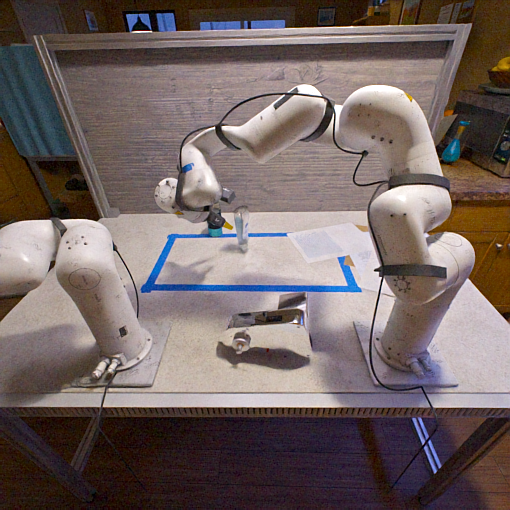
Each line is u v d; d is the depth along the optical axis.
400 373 0.642
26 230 0.535
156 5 5.109
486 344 0.714
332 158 1.175
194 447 1.311
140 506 1.144
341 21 5.174
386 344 0.668
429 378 0.631
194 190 0.605
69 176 3.415
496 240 1.490
